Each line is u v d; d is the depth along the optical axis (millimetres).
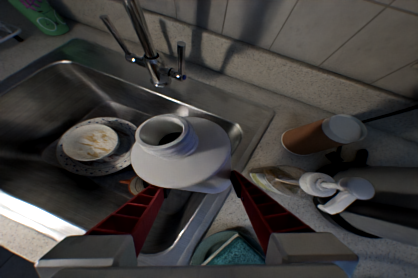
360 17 197
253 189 98
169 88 355
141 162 67
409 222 126
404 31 193
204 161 62
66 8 383
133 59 308
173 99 345
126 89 394
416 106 208
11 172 317
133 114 530
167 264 232
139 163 67
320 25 221
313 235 55
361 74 264
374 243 267
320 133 237
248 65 329
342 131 229
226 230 243
